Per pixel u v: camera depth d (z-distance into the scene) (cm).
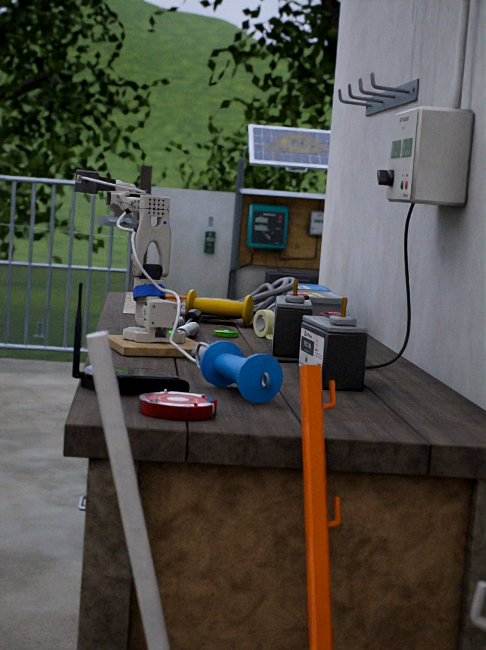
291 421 151.7
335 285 308.7
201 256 754.3
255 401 162.8
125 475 106.3
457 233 193.4
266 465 142.5
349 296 287.5
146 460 141.3
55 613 320.6
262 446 142.2
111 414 105.5
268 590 147.7
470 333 182.3
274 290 261.4
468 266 185.8
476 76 188.1
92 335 105.6
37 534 390.9
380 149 261.0
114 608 144.0
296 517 147.0
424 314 212.0
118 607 144.0
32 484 454.6
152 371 169.0
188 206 750.1
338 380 179.2
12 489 445.2
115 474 106.4
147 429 140.9
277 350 212.8
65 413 599.1
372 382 190.1
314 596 134.4
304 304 212.3
